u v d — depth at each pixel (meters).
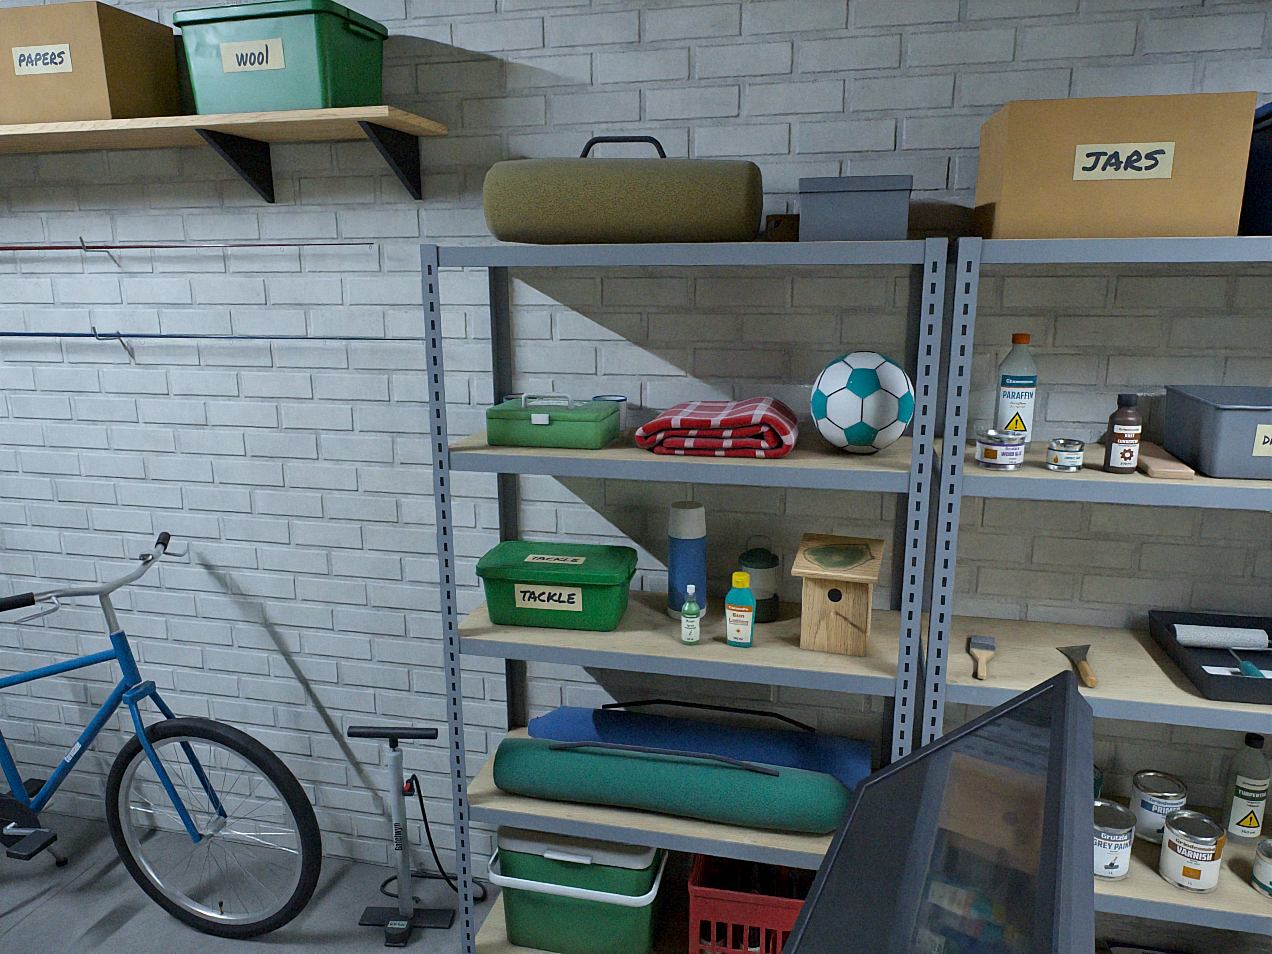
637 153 2.128
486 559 2.146
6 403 2.726
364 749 2.711
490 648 2.067
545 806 2.175
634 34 2.069
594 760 2.147
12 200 2.558
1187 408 1.799
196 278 2.478
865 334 2.102
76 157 2.479
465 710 2.596
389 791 2.725
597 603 2.078
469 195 2.246
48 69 2.126
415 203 2.283
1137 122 1.577
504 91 2.167
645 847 2.195
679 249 1.762
